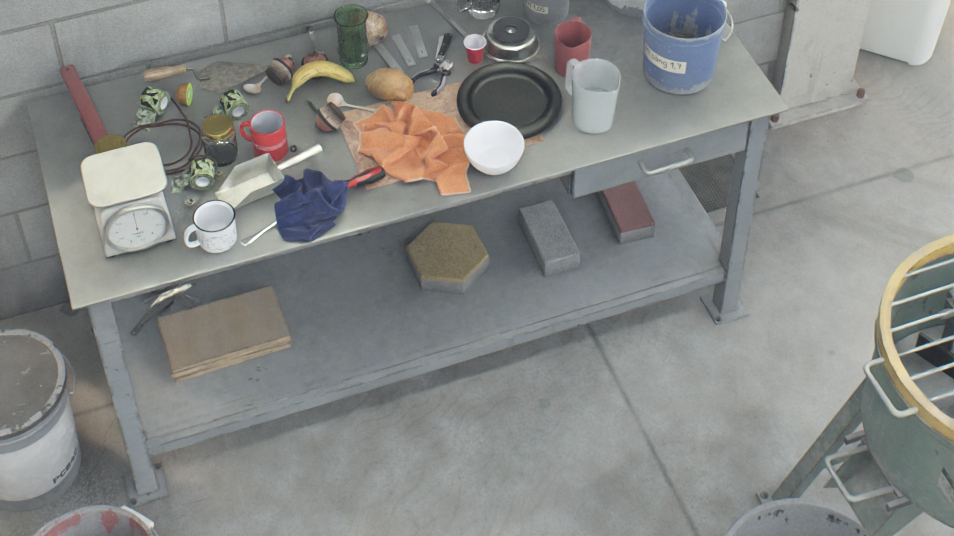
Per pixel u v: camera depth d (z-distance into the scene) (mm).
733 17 4543
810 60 4718
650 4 3781
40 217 4101
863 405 3292
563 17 3976
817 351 4188
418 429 4023
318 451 3979
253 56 3904
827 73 4787
